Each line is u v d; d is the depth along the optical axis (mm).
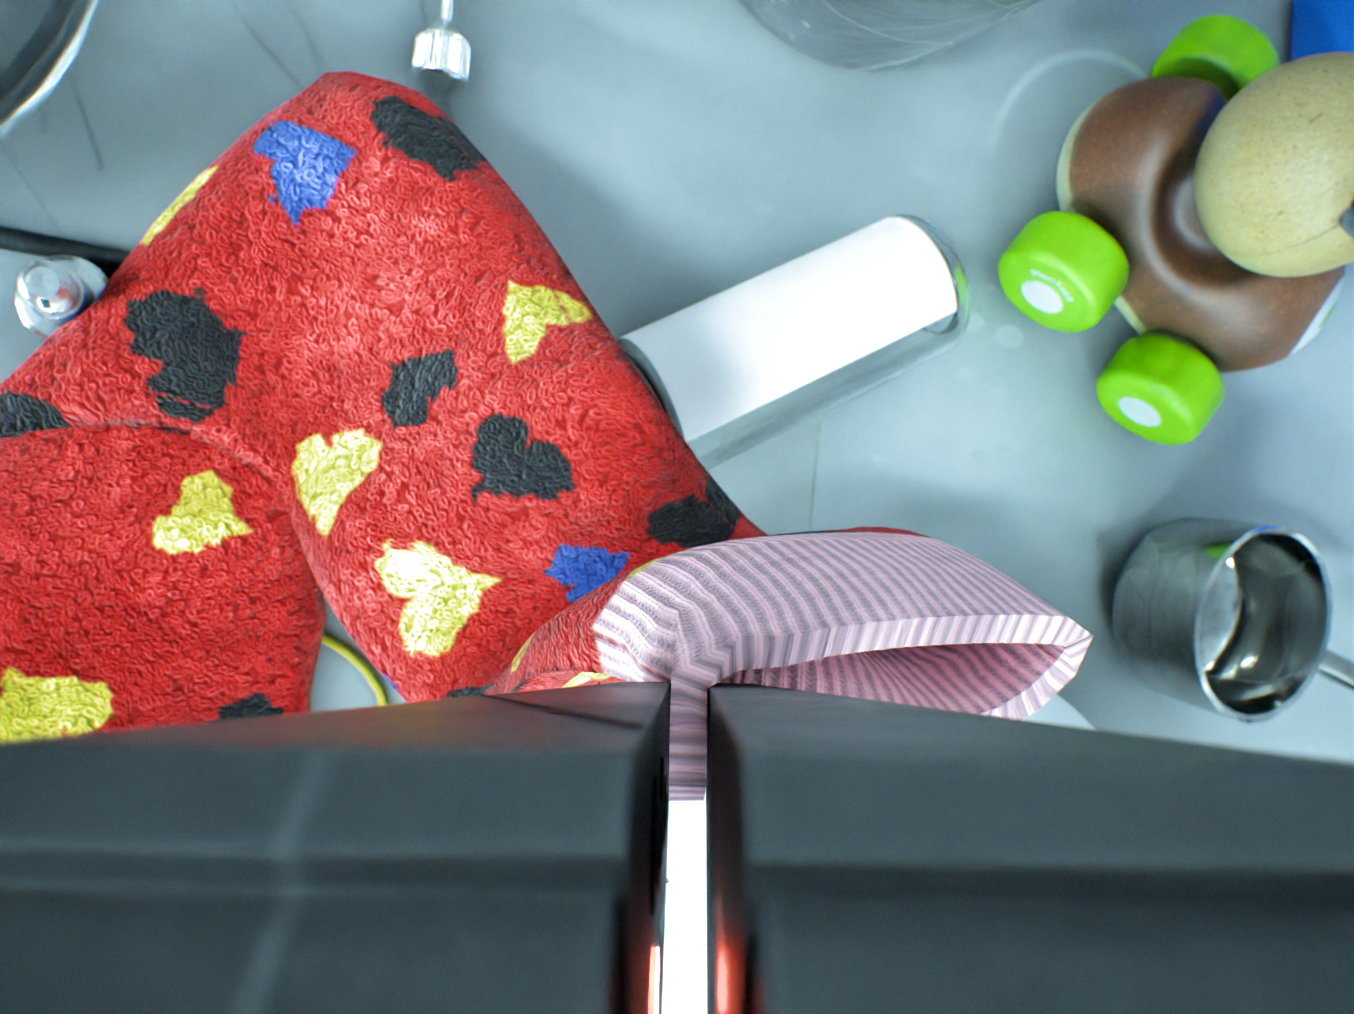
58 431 206
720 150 268
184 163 225
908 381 292
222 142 227
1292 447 344
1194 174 266
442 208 207
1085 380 313
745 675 134
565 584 203
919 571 145
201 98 225
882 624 128
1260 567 321
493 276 204
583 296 204
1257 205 244
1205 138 261
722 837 67
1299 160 236
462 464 195
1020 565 309
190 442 217
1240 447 336
